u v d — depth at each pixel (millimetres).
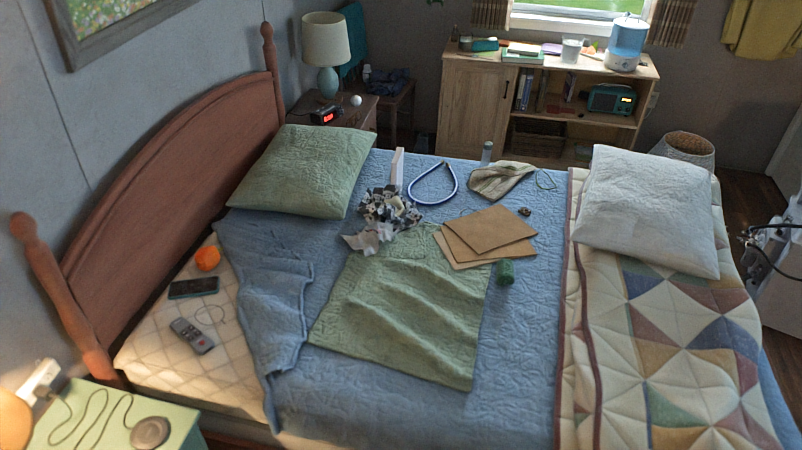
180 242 1764
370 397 1348
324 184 1917
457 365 1414
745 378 1332
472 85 3074
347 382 1382
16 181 1150
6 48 1065
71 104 1280
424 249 1798
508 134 3561
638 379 1323
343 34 2477
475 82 3059
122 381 1536
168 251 1703
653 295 1559
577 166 3245
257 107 2177
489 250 1786
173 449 1241
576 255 1734
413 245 1815
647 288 1582
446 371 1385
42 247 1167
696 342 1414
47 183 1245
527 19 3102
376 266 1730
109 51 1349
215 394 1426
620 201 1711
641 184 1793
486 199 2058
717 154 3368
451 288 1629
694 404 1237
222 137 1931
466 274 1704
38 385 1254
